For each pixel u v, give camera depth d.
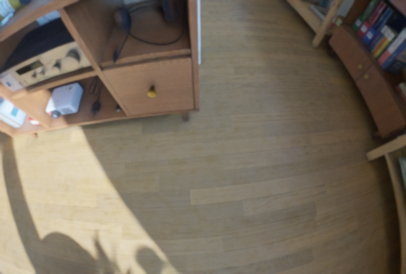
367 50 0.642
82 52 0.353
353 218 0.573
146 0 0.522
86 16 0.296
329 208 0.604
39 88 0.405
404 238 0.377
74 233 0.584
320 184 0.649
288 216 0.606
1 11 0.200
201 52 0.963
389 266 0.432
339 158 0.690
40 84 0.402
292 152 0.711
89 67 0.409
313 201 0.622
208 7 1.213
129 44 0.403
